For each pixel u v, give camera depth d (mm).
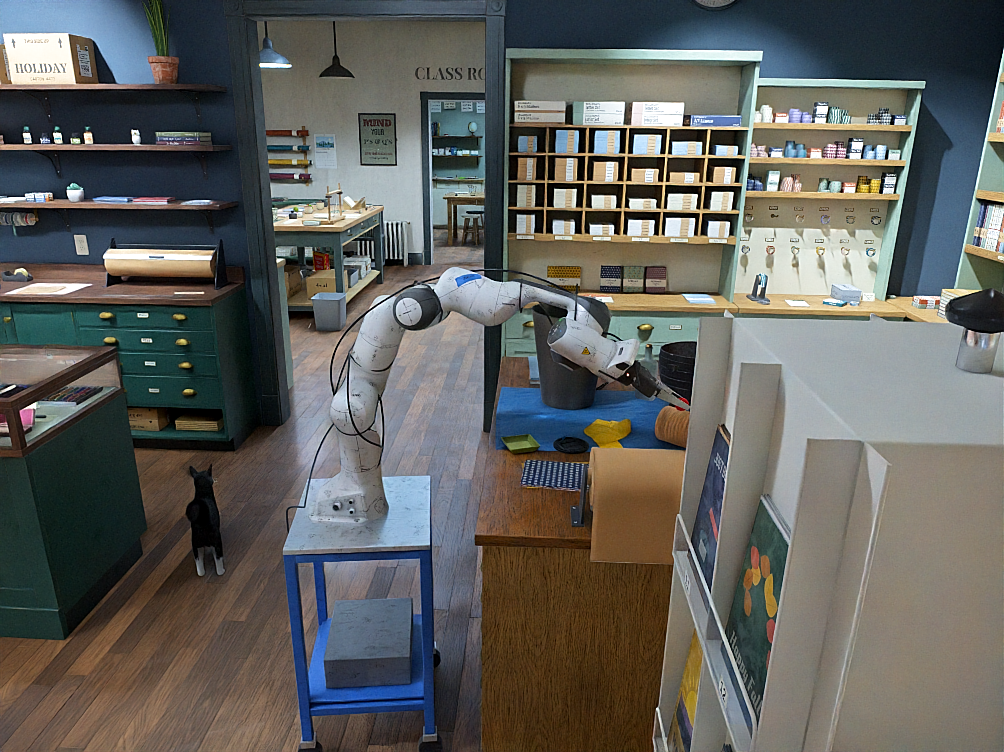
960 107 3699
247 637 2598
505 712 1731
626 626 1634
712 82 3696
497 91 3767
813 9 3589
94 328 3837
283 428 4416
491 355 4235
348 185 9518
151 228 4110
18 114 3939
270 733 2185
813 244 3926
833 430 433
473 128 12952
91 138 3787
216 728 2200
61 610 2541
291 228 6579
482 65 8966
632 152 3625
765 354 564
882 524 411
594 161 3703
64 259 4193
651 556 1521
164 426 4135
